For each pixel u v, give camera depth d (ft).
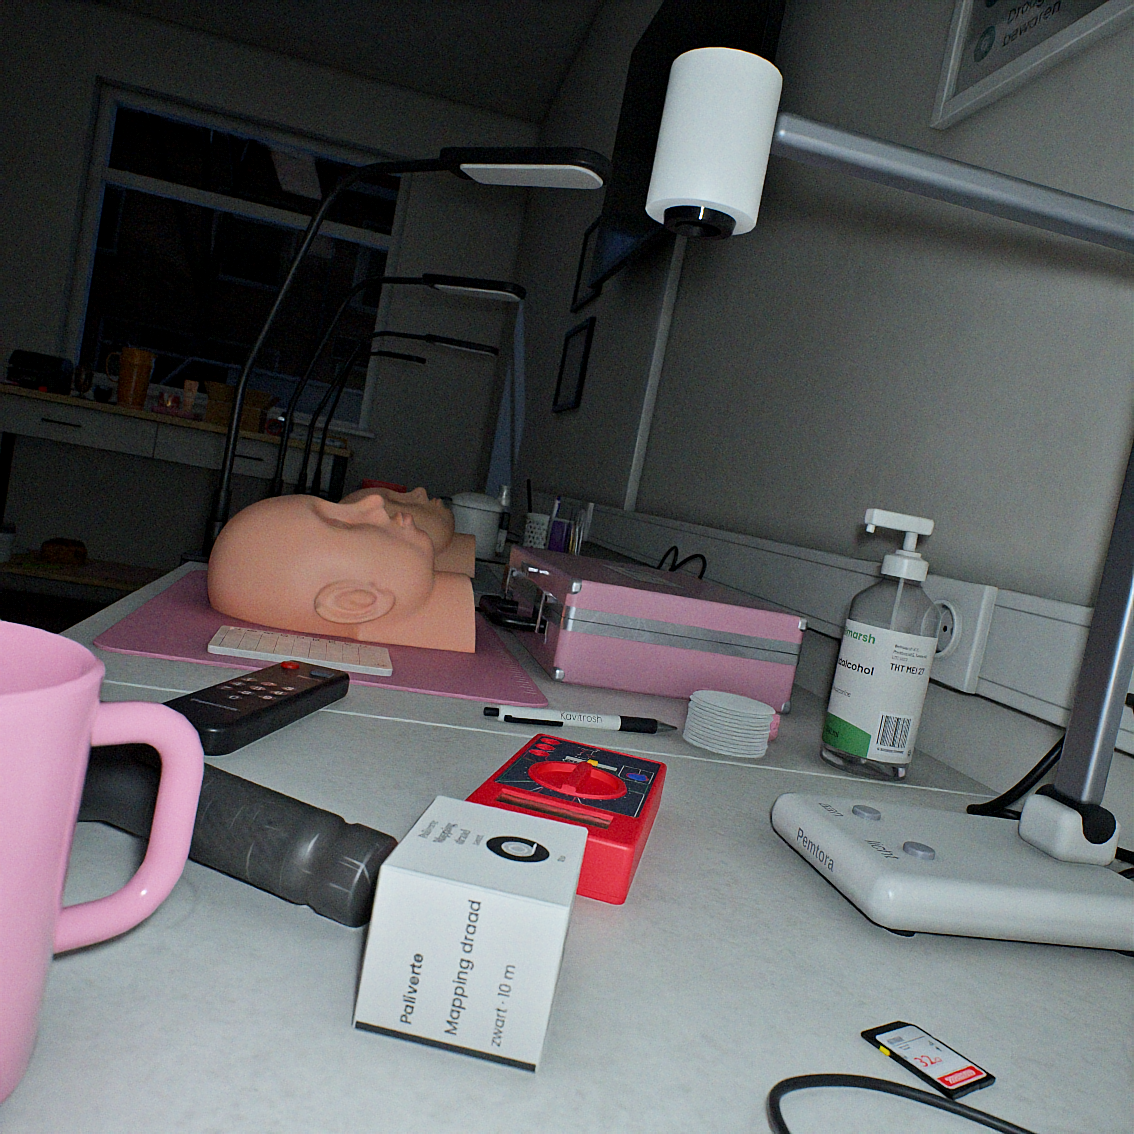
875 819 1.437
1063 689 2.014
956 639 2.332
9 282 13.457
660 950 1.064
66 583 13.997
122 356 12.412
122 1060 0.717
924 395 2.952
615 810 1.283
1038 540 2.345
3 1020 0.612
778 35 4.243
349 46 13.198
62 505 13.909
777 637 2.569
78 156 13.466
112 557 14.125
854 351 3.450
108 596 14.135
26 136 13.307
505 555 6.397
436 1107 0.731
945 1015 1.038
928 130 3.204
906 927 1.207
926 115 3.234
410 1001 0.799
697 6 5.488
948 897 1.212
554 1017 0.887
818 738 2.375
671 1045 0.878
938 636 2.466
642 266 6.804
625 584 2.548
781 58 4.725
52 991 0.784
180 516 14.259
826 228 3.866
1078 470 2.252
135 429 12.153
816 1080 0.848
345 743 1.601
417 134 14.371
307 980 0.871
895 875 1.217
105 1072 0.700
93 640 1.947
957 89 3.029
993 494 2.544
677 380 5.508
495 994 0.791
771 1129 0.782
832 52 4.114
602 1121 0.752
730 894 1.263
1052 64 2.589
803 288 3.987
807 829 1.402
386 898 0.796
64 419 11.970
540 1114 0.746
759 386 4.276
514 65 12.808
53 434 11.963
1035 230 2.561
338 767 1.473
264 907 0.991
